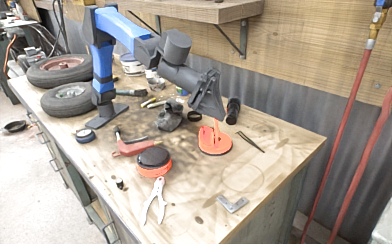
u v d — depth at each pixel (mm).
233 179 712
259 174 725
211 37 1070
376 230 487
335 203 1098
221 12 710
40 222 1650
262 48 909
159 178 720
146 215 621
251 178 713
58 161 1566
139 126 972
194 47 1175
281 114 1129
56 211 1721
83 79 1334
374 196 970
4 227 1628
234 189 681
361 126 892
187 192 679
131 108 1099
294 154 793
